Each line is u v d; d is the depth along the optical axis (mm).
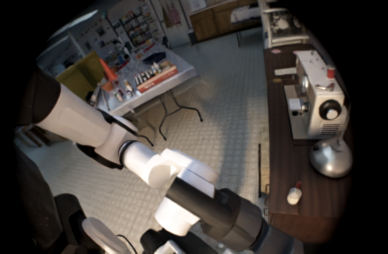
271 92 783
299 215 406
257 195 1212
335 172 398
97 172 2284
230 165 1488
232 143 1651
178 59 1862
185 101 2621
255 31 3764
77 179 2390
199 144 1832
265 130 1041
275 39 1100
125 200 1713
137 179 1855
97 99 2067
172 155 282
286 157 531
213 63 3248
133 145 359
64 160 3075
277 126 632
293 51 977
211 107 2220
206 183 242
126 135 384
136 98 1550
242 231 218
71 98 260
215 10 3896
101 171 2258
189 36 4804
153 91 1550
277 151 560
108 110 1593
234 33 4246
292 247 203
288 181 477
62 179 2600
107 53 6708
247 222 223
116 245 387
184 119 2287
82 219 405
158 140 2200
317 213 385
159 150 2048
